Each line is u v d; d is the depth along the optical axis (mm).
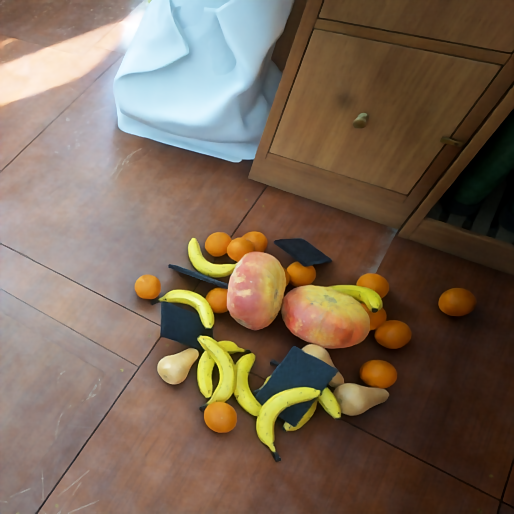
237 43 1226
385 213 1255
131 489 1013
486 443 966
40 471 1059
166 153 1544
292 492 967
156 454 1044
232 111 1326
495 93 941
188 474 1013
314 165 1275
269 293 1056
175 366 1079
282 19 1223
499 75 918
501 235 1148
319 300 1055
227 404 1027
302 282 1177
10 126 1732
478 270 1172
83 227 1424
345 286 1154
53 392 1156
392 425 1009
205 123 1348
